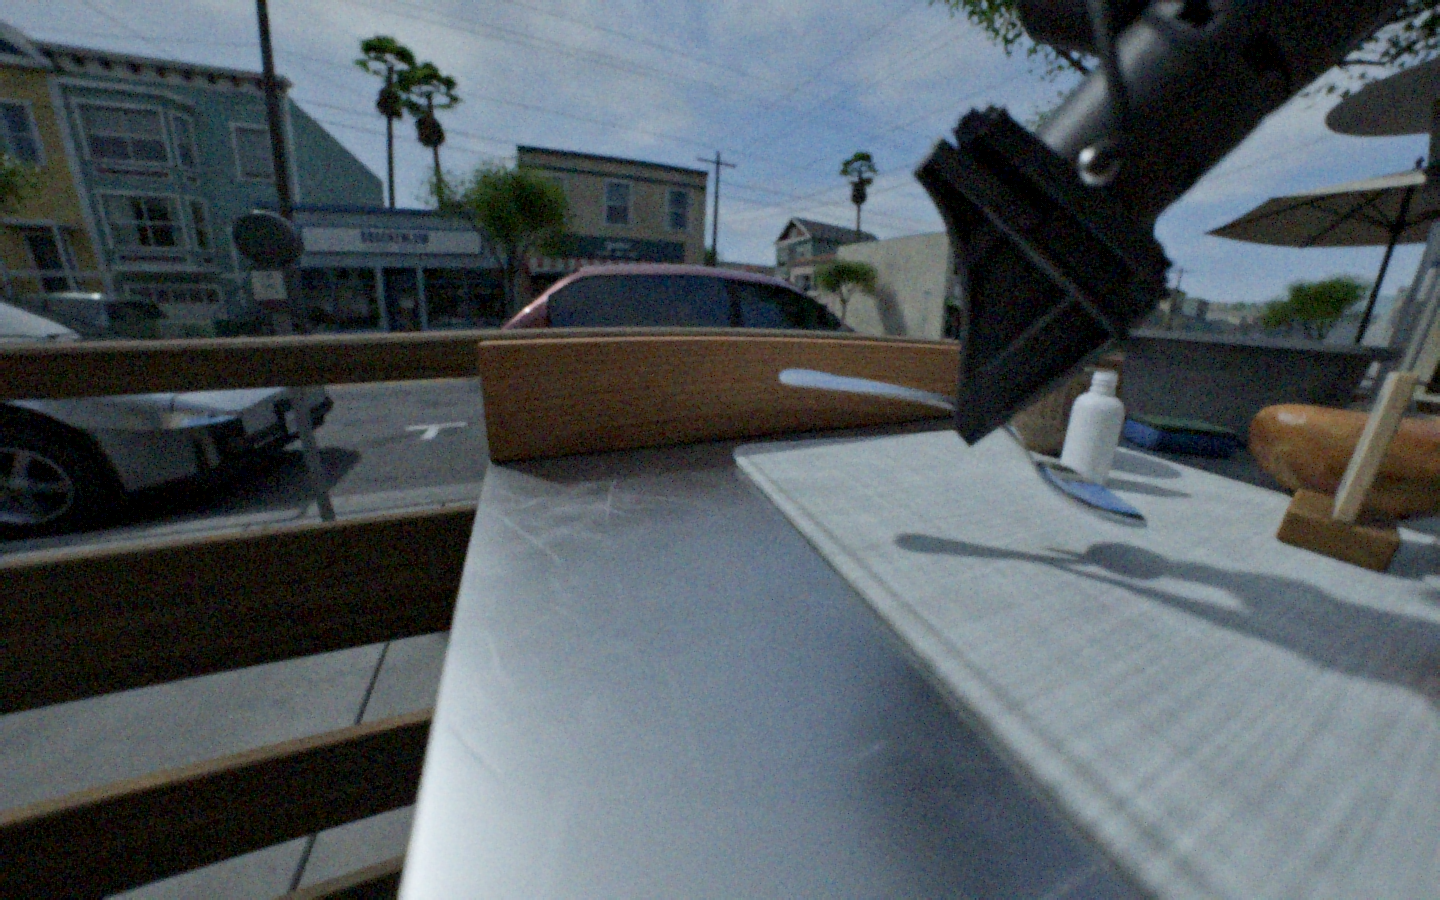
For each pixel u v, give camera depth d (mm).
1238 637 130
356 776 391
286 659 335
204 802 324
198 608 294
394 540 360
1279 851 68
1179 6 96
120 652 272
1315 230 2700
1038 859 74
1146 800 80
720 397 371
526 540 200
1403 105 1218
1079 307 142
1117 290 125
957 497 263
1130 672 118
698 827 82
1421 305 1184
